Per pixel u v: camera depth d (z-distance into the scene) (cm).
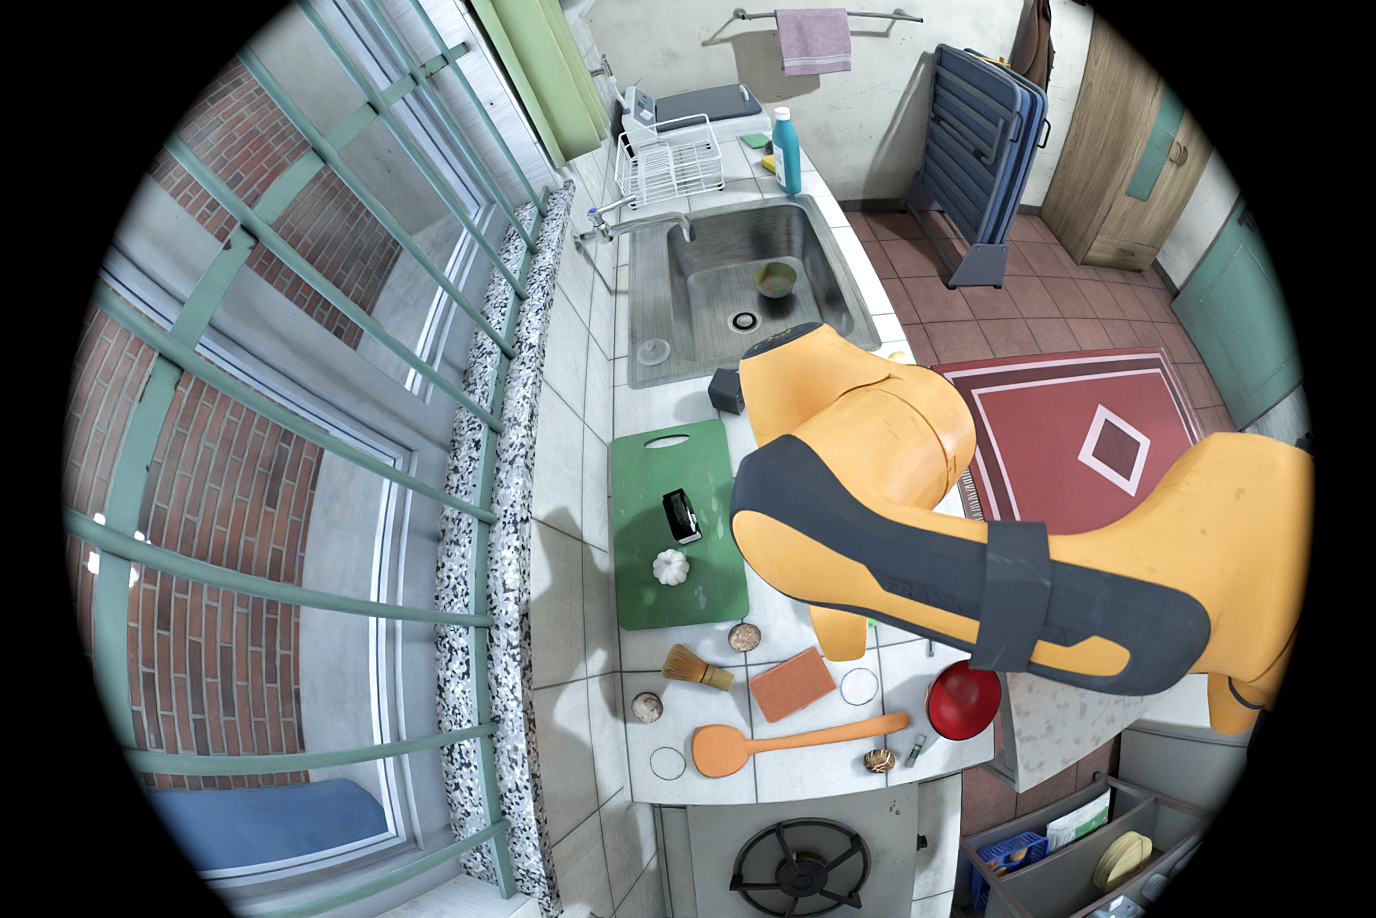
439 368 46.7
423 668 36.6
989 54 79.5
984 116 87.8
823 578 18.7
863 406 21.6
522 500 42.7
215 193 9.1
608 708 56.8
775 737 53.3
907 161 152.7
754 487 20.4
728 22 92.5
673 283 90.2
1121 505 109.1
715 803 51.3
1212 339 92.5
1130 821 42.6
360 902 15.4
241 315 18.6
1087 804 67.1
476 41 32.5
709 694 57.7
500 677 36.4
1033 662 11.7
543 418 53.0
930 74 101.6
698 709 57.2
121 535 6.1
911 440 20.1
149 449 8.6
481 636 37.4
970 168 114.5
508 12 29.8
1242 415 80.2
